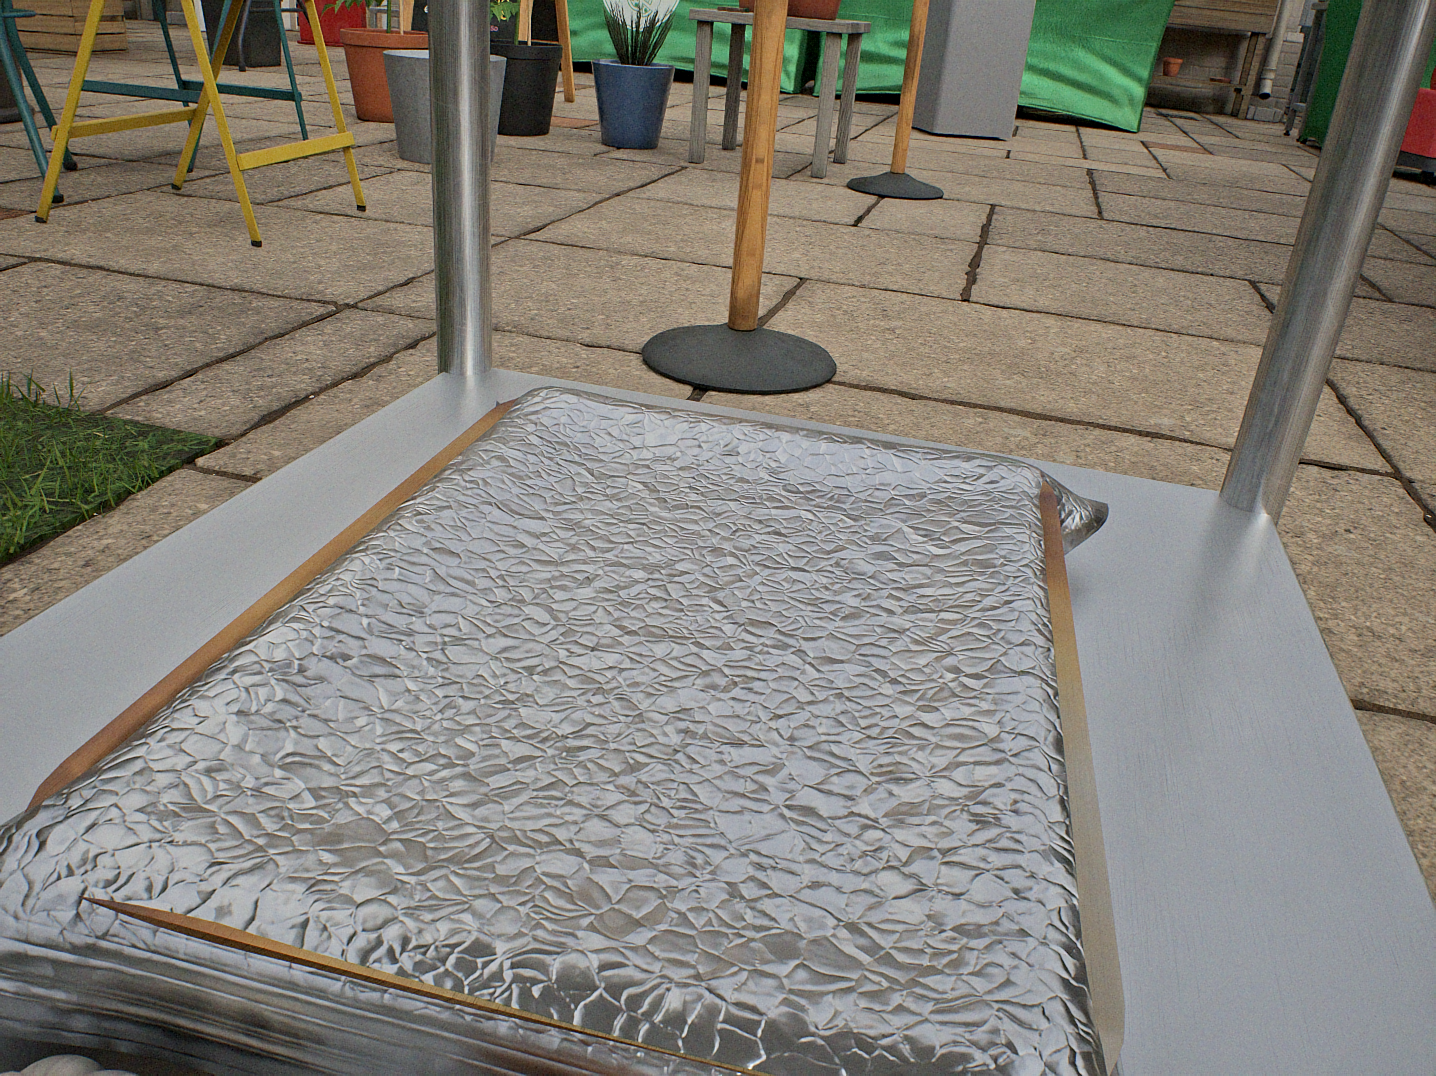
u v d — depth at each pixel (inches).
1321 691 18.45
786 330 68.43
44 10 207.01
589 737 13.20
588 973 9.51
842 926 10.59
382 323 63.42
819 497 19.88
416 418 26.46
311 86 181.43
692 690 14.32
